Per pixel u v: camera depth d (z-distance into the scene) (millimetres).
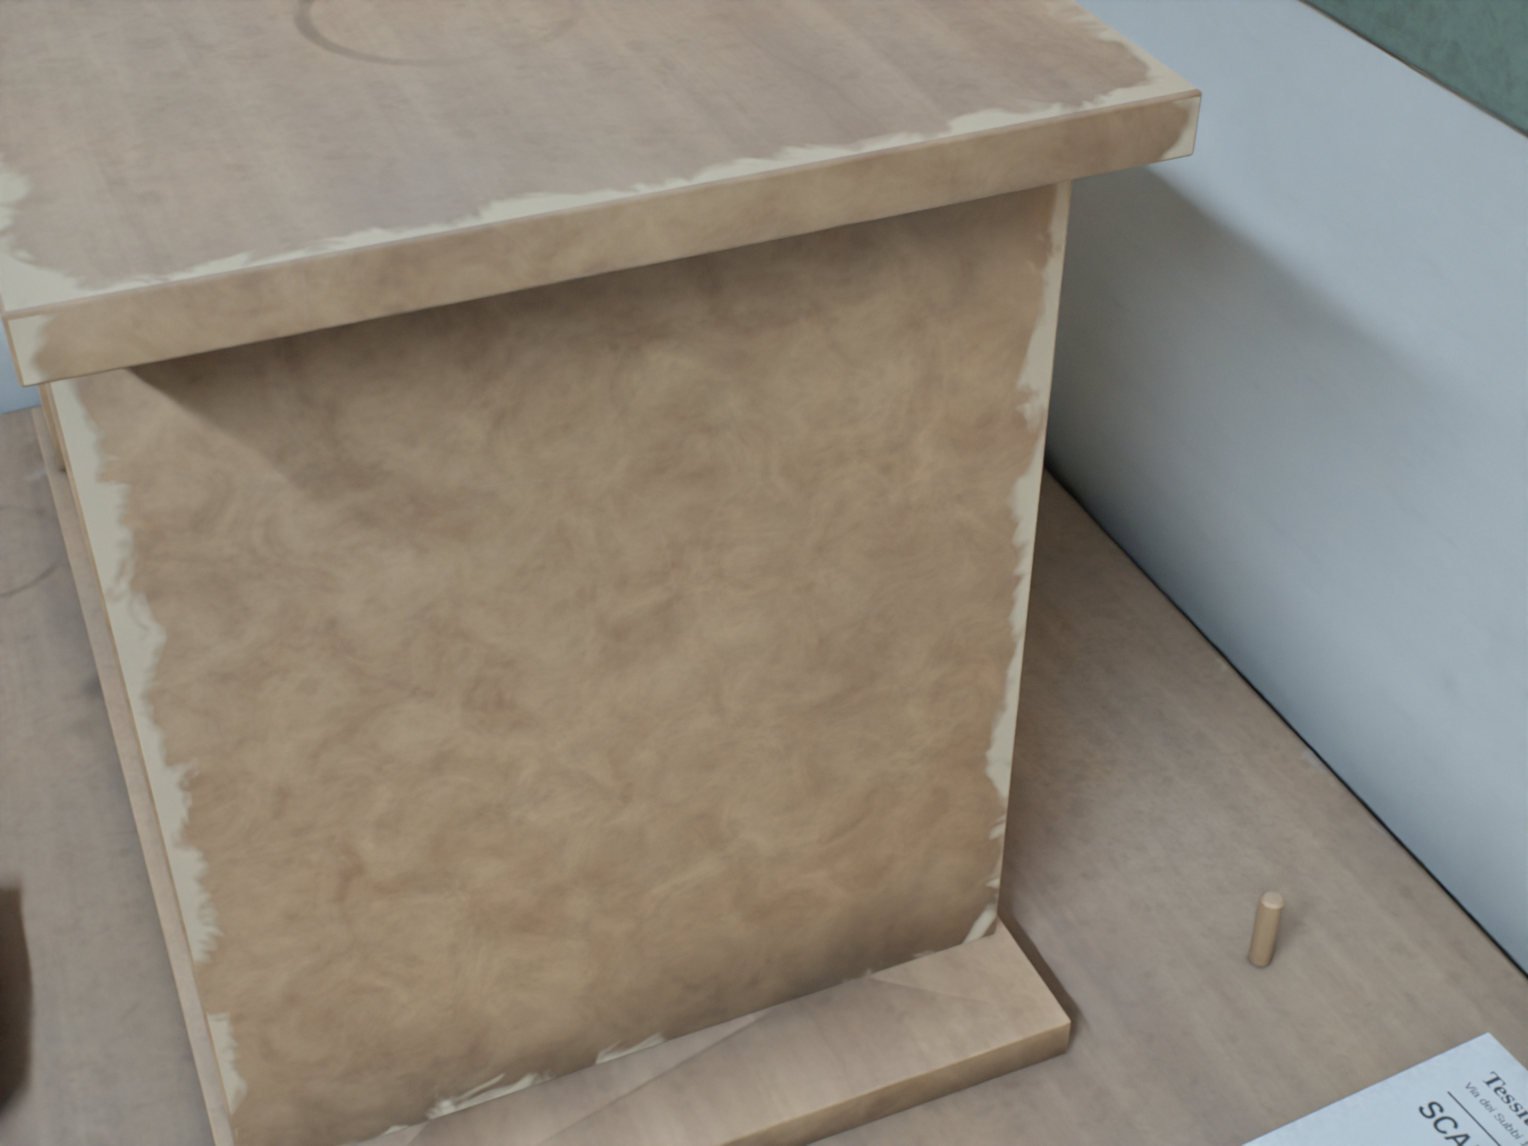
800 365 509
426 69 465
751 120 444
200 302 390
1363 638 749
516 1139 612
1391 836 739
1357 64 676
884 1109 635
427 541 495
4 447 936
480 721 534
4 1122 636
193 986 659
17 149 431
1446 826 730
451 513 493
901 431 535
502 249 409
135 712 489
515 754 546
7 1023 668
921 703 598
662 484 513
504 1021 605
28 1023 668
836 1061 635
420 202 413
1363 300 702
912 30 484
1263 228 747
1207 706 794
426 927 569
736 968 634
